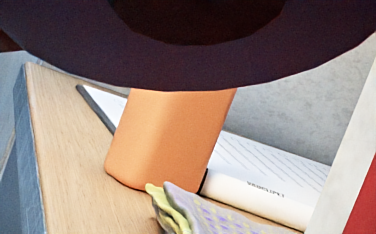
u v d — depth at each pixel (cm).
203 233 42.3
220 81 5.6
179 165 56.6
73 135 63.6
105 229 46.1
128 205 51.9
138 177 55.1
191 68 5.5
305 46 5.3
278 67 5.5
